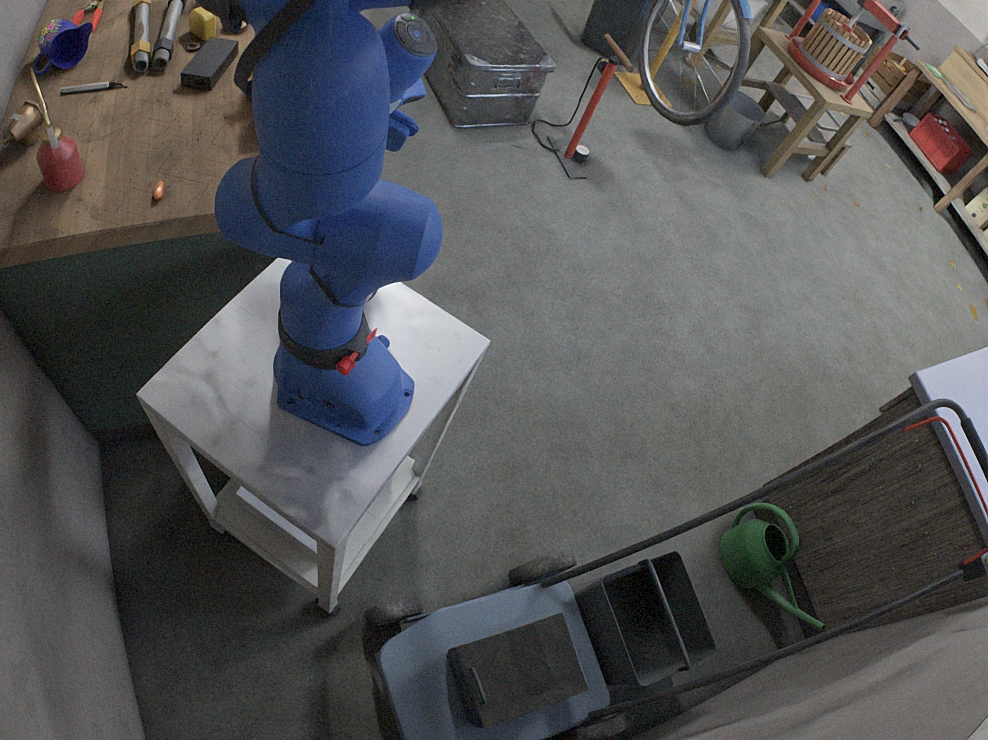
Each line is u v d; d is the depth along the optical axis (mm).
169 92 1062
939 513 1336
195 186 967
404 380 942
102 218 884
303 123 387
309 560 1353
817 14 4377
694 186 2844
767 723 1168
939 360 2841
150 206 922
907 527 1435
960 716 694
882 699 958
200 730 1256
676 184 2805
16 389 960
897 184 3727
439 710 1326
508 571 1696
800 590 1843
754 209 2912
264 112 390
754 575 1778
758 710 1302
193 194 958
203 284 1110
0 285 873
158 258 998
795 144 2888
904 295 3017
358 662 1462
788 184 3158
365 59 369
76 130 955
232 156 1022
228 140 1038
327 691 1403
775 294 2626
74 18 1082
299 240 596
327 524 811
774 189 3078
